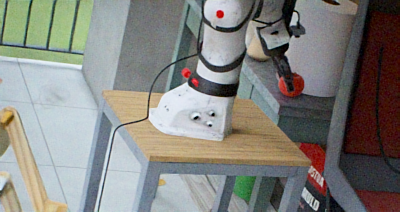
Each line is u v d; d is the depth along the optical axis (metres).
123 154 4.340
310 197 3.251
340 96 2.530
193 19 3.651
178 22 4.444
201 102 2.612
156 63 4.506
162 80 4.555
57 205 1.923
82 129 4.462
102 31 4.722
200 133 2.631
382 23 2.544
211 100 2.618
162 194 4.100
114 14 4.546
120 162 4.264
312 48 2.940
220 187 3.059
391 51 2.576
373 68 2.572
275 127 2.819
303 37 2.942
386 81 2.596
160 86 4.567
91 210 2.894
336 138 2.525
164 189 4.143
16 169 3.986
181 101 2.611
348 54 2.523
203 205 3.471
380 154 2.652
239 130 2.737
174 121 2.612
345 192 2.473
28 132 4.304
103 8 4.731
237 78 2.634
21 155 1.899
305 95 2.989
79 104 4.696
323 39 2.924
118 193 4.015
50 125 4.419
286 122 2.921
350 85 2.482
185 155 2.512
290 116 2.915
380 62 2.555
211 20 2.477
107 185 4.053
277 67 2.875
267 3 2.744
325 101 2.985
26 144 1.889
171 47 4.491
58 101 4.668
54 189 3.917
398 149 2.666
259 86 3.004
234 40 2.539
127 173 4.190
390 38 2.564
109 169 4.182
